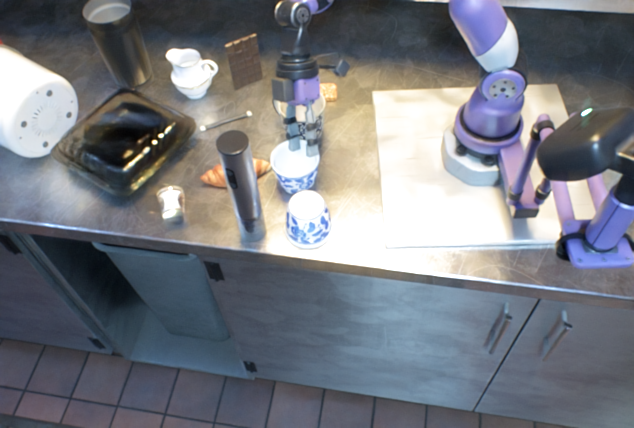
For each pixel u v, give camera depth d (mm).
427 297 1109
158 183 1134
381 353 1373
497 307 1093
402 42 1339
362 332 1293
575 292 957
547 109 1178
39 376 1880
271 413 1774
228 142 862
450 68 1280
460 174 1072
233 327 1400
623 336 1100
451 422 1732
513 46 879
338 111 1222
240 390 1820
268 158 1157
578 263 607
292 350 1457
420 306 1144
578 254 612
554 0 1078
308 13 864
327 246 1031
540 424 1716
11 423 1791
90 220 1091
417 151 1131
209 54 1349
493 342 1128
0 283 1430
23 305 1528
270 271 1133
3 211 1113
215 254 1063
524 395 1433
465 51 1310
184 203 1102
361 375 1517
